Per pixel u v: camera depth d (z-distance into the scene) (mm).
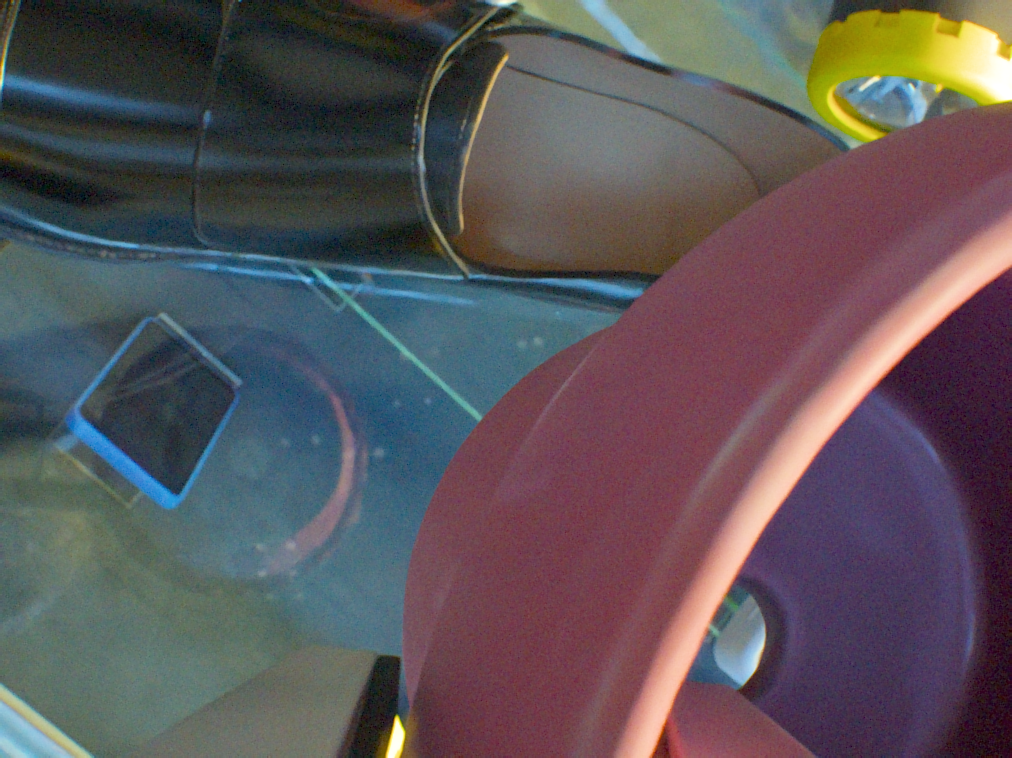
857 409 235
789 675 237
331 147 411
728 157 490
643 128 483
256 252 440
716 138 490
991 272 108
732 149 491
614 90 479
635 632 103
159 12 422
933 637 243
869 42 482
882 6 489
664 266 485
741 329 114
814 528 236
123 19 421
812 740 239
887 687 242
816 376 105
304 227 427
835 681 239
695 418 110
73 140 423
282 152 415
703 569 103
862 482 237
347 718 113
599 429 122
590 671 105
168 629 923
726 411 107
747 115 471
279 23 418
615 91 480
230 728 108
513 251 476
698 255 134
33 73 418
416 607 206
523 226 476
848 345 105
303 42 415
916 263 106
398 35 413
